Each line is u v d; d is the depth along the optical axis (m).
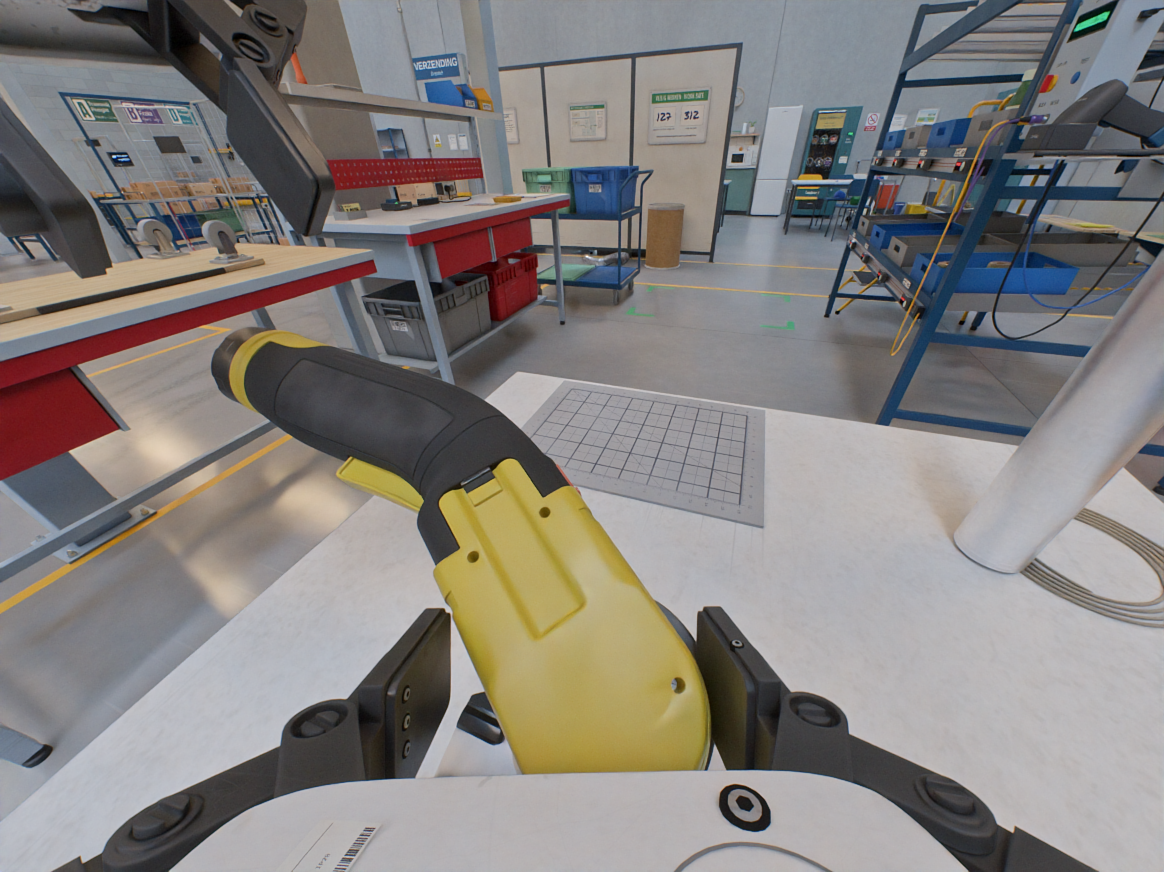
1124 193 1.114
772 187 8.163
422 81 9.883
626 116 4.397
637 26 8.002
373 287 2.548
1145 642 0.222
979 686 0.207
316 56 1.990
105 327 0.816
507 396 0.473
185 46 0.129
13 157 0.083
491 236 2.038
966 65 6.848
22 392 0.751
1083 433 0.205
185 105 5.744
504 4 8.509
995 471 0.345
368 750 0.077
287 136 0.123
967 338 1.438
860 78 7.366
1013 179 4.927
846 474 0.346
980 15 1.449
